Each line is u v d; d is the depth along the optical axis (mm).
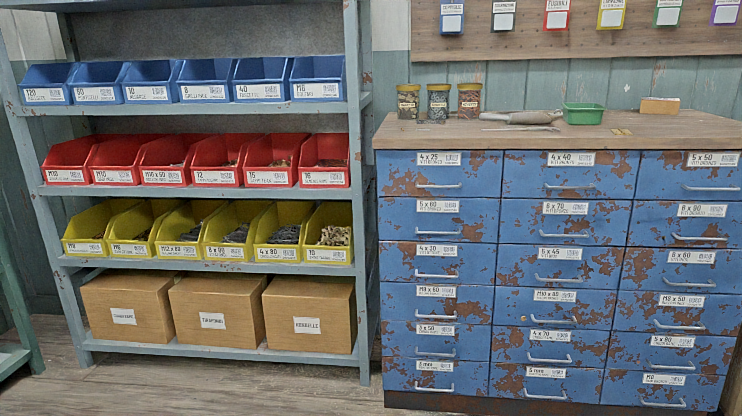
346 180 1498
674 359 1384
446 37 1598
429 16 1582
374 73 1699
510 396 1501
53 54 1826
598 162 1218
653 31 1514
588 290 1343
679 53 1526
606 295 1342
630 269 1306
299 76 1502
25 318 1781
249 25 1689
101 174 1598
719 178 1194
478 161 1256
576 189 1216
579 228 1284
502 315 1405
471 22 1572
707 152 1175
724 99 1585
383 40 1657
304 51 1696
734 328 1327
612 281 1325
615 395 1451
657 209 1240
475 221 1315
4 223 2122
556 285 1350
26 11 1781
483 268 1361
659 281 1308
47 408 1675
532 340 1422
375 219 1854
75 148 1766
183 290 1741
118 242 1685
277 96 1431
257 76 1630
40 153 1982
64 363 1914
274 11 1662
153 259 1681
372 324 1912
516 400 1552
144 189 1572
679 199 1225
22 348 1821
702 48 1513
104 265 1698
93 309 1814
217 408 1652
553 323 1354
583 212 1266
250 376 1808
